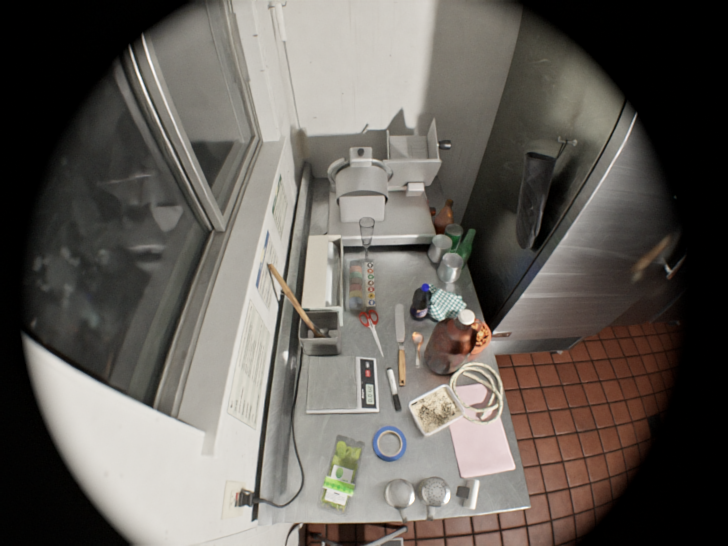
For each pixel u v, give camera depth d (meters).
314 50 1.111
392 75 1.199
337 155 1.518
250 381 0.710
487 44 1.078
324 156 1.521
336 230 1.223
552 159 0.875
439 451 0.808
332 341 0.900
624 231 0.881
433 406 0.844
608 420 1.624
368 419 0.865
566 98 0.810
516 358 1.897
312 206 1.438
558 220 0.926
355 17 1.012
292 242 1.157
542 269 1.049
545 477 1.477
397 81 1.220
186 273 0.684
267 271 0.879
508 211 1.260
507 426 0.838
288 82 1.187
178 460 0.394
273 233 0.959
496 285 1.407
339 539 1.357
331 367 0.909
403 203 1.316
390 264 1.212
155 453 0.346
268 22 0.852
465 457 0.793
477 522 1.376
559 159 0.891
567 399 1.722
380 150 1.499
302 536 1.197
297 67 1.163
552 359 1.883
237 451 0.608
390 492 0.672
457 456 0.796
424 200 1.326
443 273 1.101
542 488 1.445
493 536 1.330
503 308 1.349
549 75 0.869
